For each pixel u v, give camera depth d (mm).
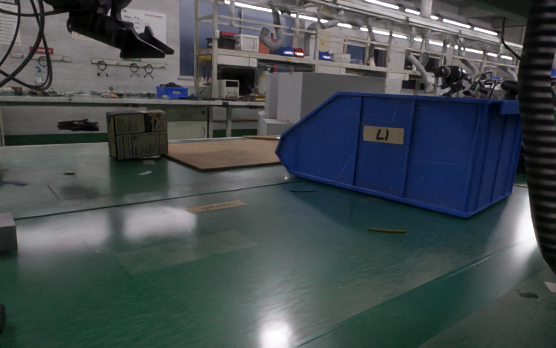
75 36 5640
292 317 268
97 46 5841
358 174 600
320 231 434
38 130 5612
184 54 6754
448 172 506
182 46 6703
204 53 4160
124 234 397
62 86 5677
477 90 3475
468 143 485
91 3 796
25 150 808
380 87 2521
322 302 289
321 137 639
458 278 336
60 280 301
